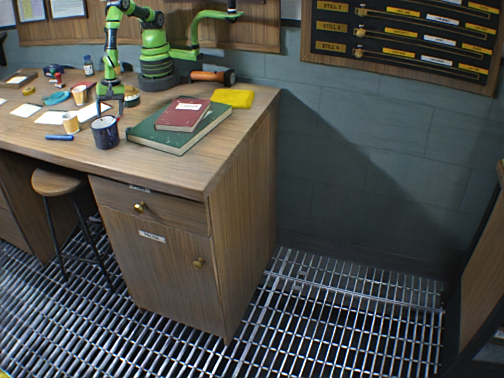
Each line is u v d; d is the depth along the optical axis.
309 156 1.646
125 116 1.328
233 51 1.491
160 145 1.123
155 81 1.461
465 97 1.241
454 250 1.632
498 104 1.196
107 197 1.195
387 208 1.646
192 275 1.264
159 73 1.463
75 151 1.149
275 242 1.981
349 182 1.645
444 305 1.617
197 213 1.071
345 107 1.457
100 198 1.215
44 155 1.169
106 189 1.173
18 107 1.475
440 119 1.329
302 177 1.722
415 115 1.362
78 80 1.668
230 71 1.478
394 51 1.226
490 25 1.030
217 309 1.337
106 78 1.189
